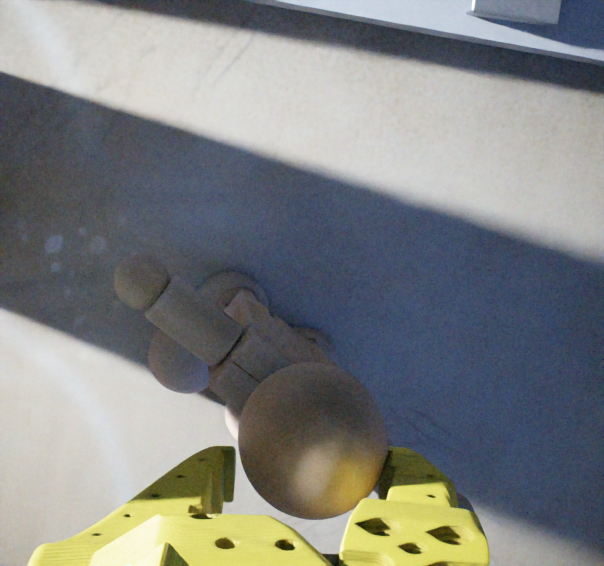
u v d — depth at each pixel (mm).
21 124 289
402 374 312
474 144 301
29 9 280
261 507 315
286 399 196
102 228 296
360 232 303
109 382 304
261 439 195
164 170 294
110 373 304
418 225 304
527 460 321
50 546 154
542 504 324
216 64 291
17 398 302
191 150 294
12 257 295
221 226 299
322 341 298
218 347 223
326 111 296
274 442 192
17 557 311
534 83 300
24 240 294
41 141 290
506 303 311
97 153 292
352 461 191
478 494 321
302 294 305
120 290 221
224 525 145
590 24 279
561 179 306
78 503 310
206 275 301
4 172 290
